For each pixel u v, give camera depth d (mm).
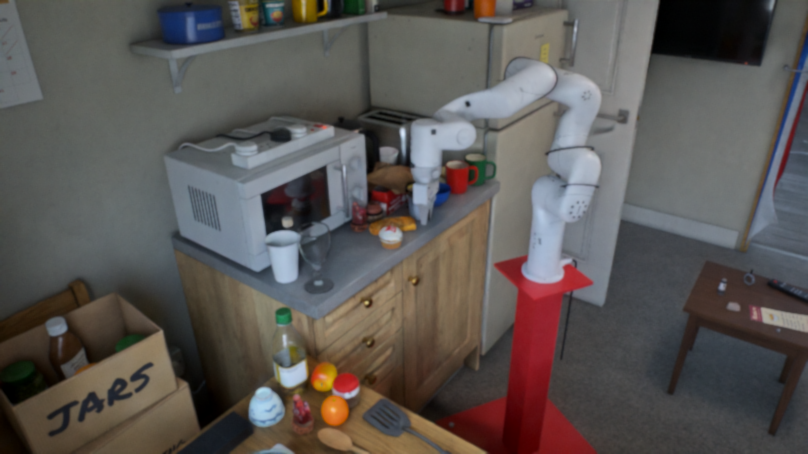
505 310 2556
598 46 2388
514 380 1927
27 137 1352
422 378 2052
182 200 1584
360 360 1670
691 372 2431
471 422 2191
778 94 2931
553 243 1628
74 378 1125
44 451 1118
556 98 1479
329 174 1611
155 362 1265
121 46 1478
